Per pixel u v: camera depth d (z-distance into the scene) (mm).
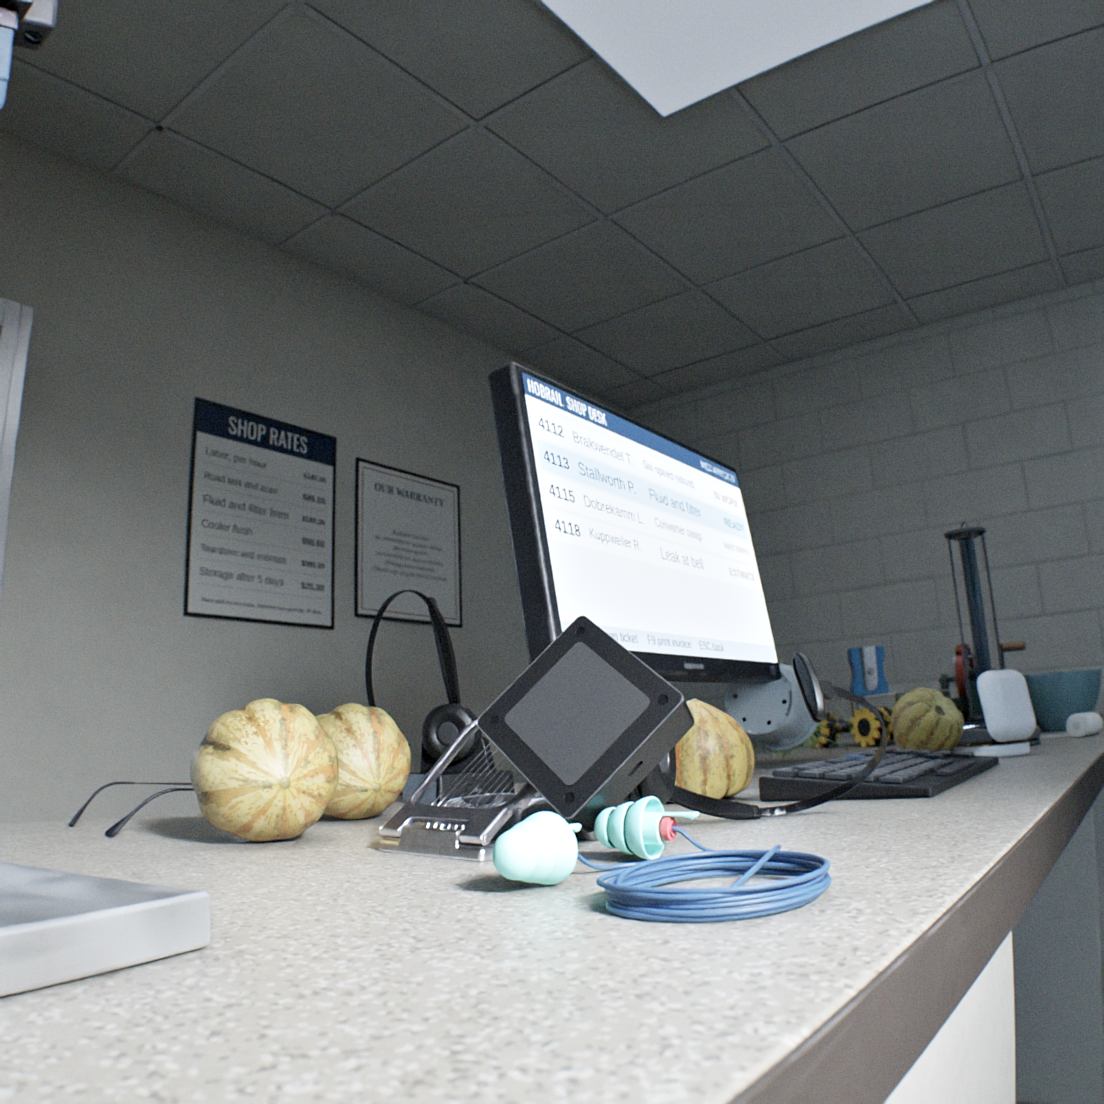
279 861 442
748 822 547
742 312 3377
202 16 1747
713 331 3540
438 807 480
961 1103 299
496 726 460
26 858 428
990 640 3191
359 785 641
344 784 638
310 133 2202
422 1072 153
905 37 1902
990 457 3273
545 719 450
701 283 3139
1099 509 2997
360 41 1883
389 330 3124
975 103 2130
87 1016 178
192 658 2309
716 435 4061
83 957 206
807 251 2918
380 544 2932
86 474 2132
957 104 2139
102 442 2180
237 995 202
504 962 235
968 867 327
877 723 1640
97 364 2192
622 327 3480
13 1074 139
